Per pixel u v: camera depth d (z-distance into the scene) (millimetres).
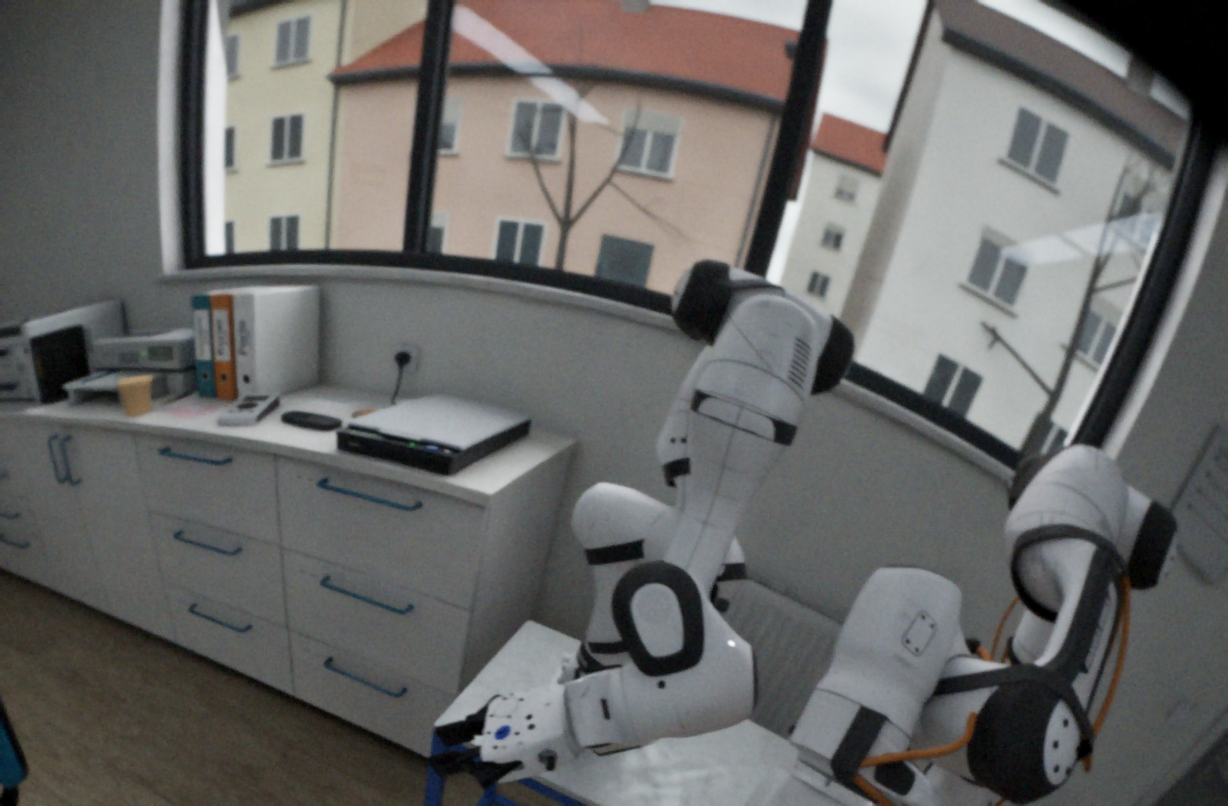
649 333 1069
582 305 1070
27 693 1836
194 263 1425
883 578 348
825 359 444
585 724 531
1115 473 270
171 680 1926
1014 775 291
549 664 1066
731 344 412
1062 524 295
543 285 1151
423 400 1259
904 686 340
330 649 1575
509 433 1198
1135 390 518
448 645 1368
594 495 721
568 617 1768
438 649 1392
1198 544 564
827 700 376
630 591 517
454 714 957
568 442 1314
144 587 1789
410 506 1110
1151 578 307
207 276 1350
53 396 1444
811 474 1115
